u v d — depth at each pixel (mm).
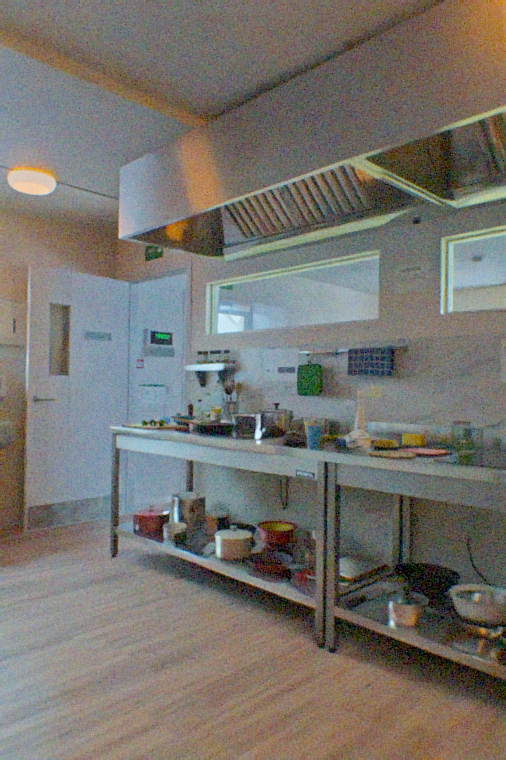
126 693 2051
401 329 2960
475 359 2664
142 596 3001
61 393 4437
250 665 2272
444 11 1855
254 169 2489
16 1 1989
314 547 2965
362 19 2058
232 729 1845
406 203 2777
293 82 2332
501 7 1721
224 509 3936
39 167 3505
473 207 2659
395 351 2974
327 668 2257
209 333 4143
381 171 2238
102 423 4706
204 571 3423
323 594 2427
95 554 3735
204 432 3292
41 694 2036
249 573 2783
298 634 2565
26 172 3508
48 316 4356
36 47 2242
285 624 2672
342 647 2442
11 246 4392
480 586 2313
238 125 2570
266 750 1740
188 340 4248
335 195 2974
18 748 1732
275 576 2744
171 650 2391
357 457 2293
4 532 4255
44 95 2517
